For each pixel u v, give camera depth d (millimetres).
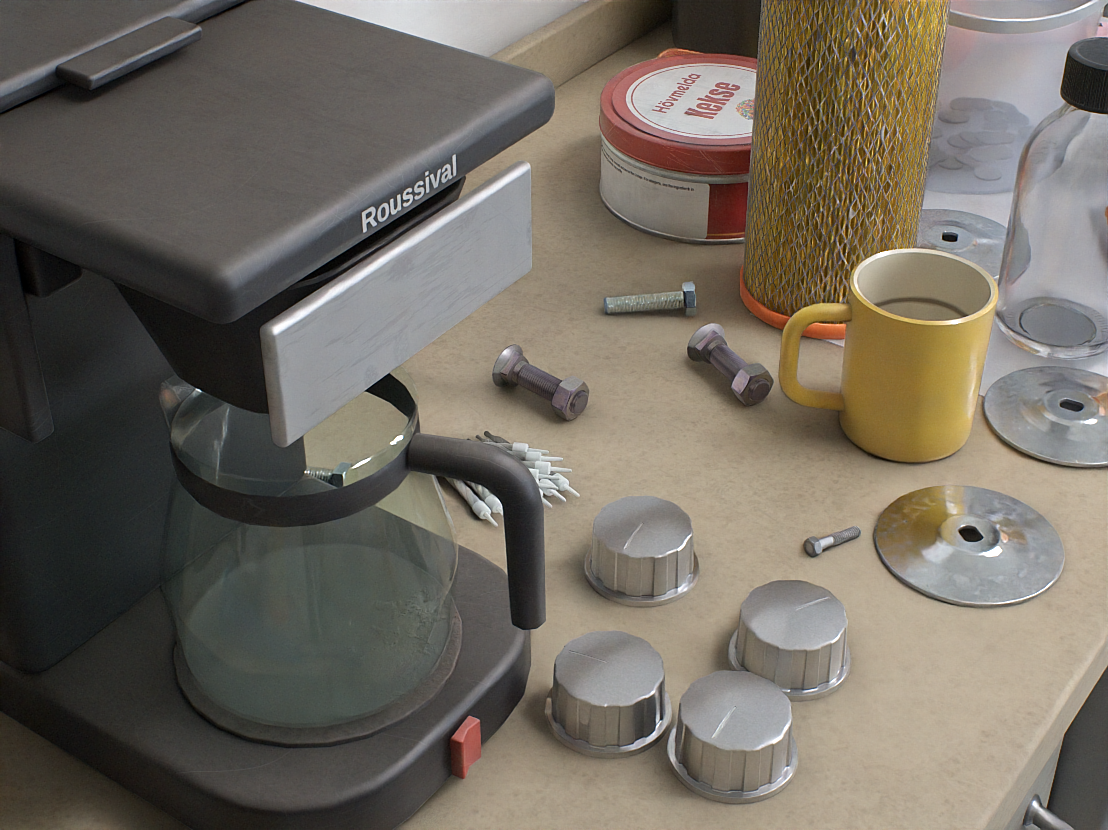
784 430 995
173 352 664
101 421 748
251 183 596
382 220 604
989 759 788
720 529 922
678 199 1153
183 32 674
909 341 919
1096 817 1133
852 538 914
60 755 791
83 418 739
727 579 889
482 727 781
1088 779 1121
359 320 614
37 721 785
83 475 751
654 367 1048
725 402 1018
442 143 624
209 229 570
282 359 584
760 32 1010
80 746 771
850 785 776
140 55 658
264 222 573
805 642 808
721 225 1160
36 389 654
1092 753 1108
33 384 652
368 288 612
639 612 869
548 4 1345
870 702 818
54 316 705
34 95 646
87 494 757
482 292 675
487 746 795
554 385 1001
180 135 625
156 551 809
